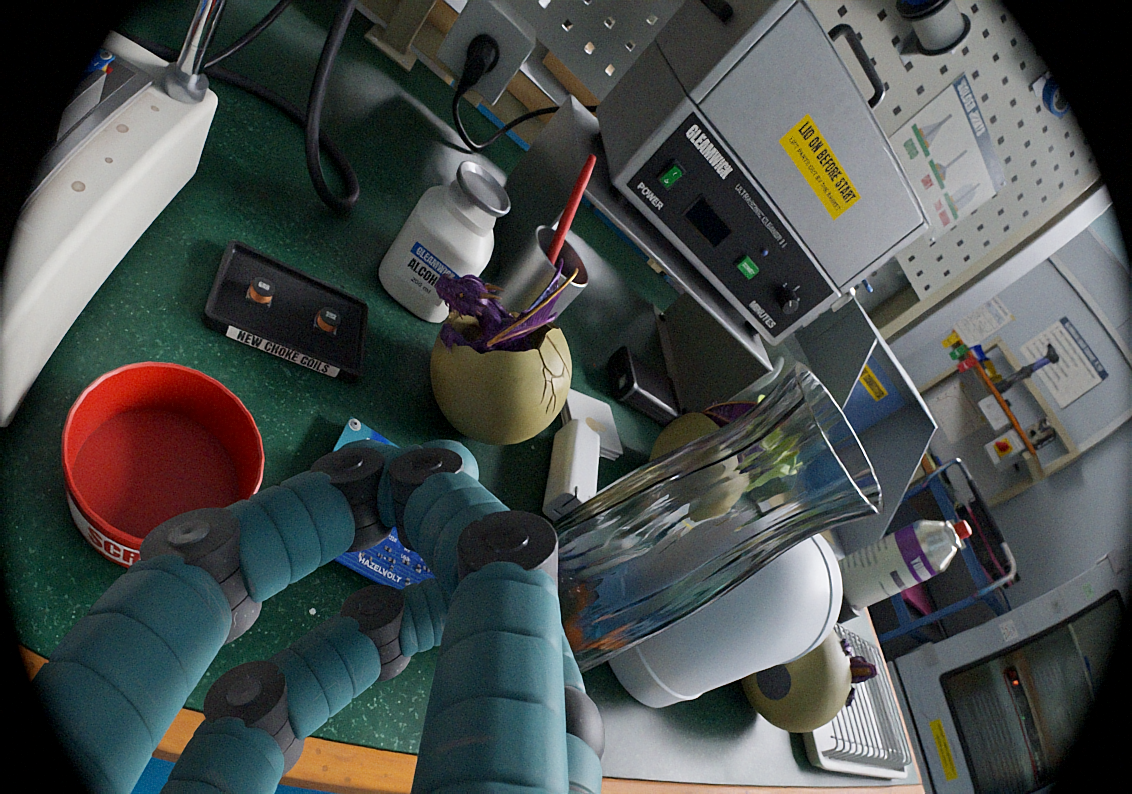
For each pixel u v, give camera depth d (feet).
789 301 1.642
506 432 1.018
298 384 0.912
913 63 1.901
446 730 0.184
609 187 1.501
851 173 1.392
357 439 0.909
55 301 0.540
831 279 1.657
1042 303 8.261
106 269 0.680
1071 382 7.468
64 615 0.515
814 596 1.057
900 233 1.529
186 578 0.253
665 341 2.318
